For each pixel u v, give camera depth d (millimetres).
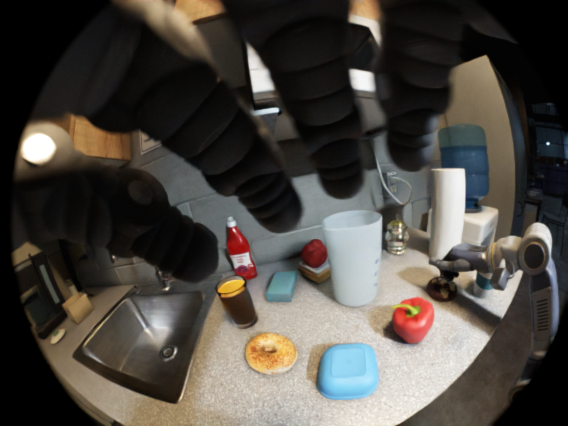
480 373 272
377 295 359
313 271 458
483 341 112
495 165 438
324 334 288
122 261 533
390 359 189
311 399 156
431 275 351
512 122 271
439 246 380
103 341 219
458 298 237
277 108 252
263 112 250
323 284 460
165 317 496
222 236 608
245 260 537
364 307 334
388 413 99
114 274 531
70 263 422
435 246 395
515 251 97
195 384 175
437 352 157
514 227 424
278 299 414
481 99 365
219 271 632
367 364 167
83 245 413
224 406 142
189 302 506
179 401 128
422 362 155
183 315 508
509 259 108
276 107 275
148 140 464
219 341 292
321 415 126
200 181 552
